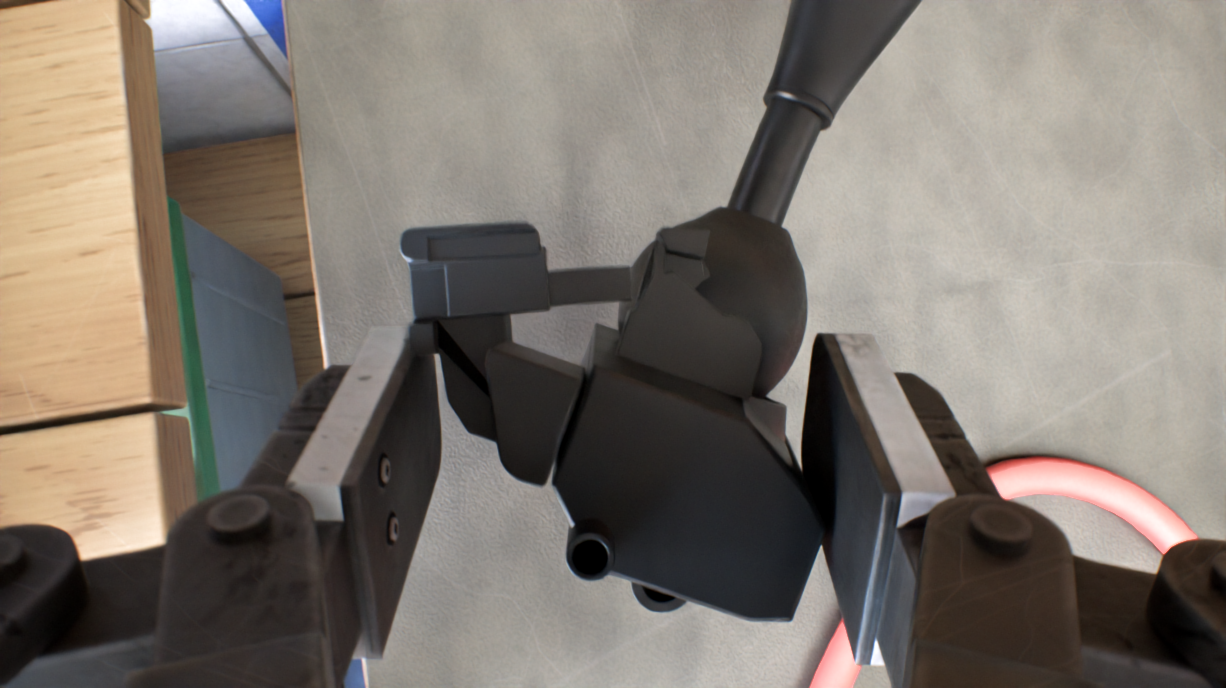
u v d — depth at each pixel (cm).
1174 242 21.3
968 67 21.7
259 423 49.5
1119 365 20.9
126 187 22.7
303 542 7.8
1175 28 22.1
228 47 49.9
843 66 13.6
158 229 23.8
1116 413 20.7
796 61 13.7
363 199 20.8
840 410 10.6
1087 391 20.8
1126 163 21.5
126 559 8.3
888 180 21.3
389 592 10.0
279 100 57.2
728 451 10.5
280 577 7.4
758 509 10.6
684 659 19.7
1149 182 21.5
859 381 10.6
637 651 19.7
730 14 21.7
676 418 10.5
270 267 58.8
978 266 21.1
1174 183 21.5
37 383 21.9
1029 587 7.4
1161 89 21.8
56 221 22.5
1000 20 21.9
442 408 20.2
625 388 10.4
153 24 46.3
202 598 7.2
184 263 42.9
